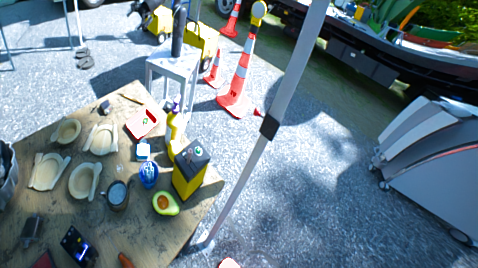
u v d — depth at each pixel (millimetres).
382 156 1420
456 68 1749
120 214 504
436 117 1097
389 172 1332
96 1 4153
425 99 1197
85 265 348
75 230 398
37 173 531
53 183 512
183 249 1002
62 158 602
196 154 537
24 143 606
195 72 1559
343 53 2752
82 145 661
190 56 1367
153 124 796
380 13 2924
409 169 1193
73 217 468
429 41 2695
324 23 3333
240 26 4510
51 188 499
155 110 868
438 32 2619
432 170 1121
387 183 1317
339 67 3500
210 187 610
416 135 1157
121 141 707
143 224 494
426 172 1142
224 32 3873
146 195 562
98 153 636
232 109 2008
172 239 474
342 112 2258
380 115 2309
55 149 622
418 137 1141
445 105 1098
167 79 1731
